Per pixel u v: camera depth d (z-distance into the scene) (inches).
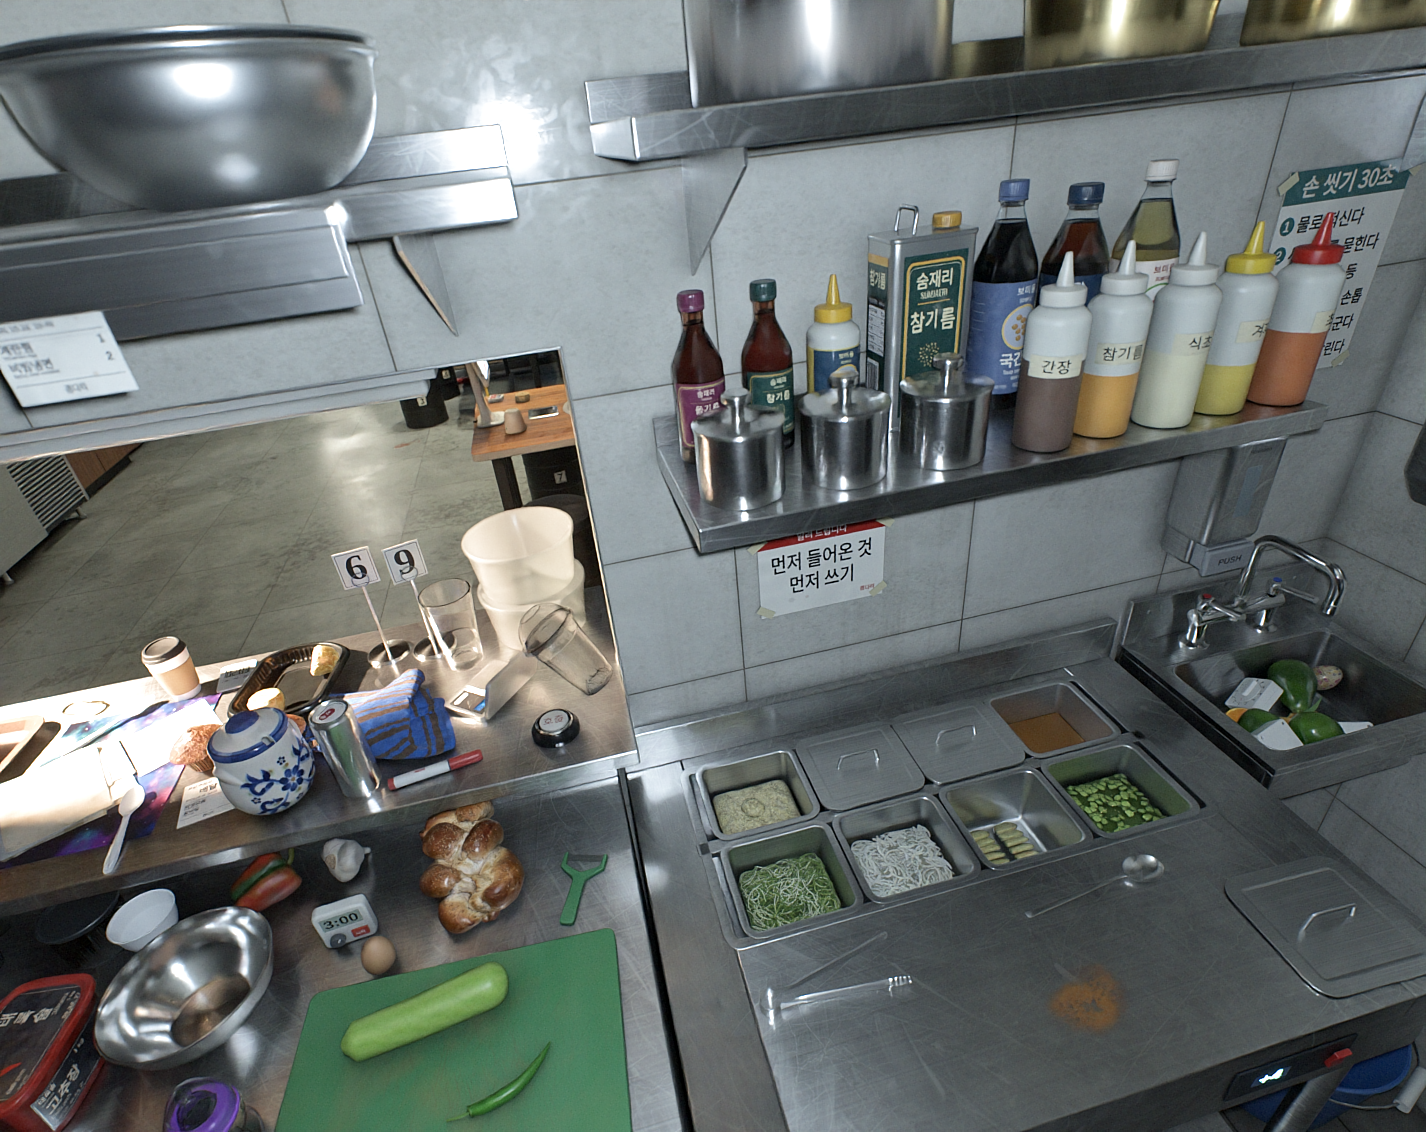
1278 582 53.22
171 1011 38.18
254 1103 34.27
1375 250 43.70
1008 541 48.35
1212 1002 33.95
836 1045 33.96
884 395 32.44
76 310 20.06
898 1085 32.33
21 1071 32.92
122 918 40.55
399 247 23.34
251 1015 37.87
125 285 20.04
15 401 31.92
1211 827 41.74
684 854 43.65
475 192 21.72
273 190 23.12
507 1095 32.30
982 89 23.48
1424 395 47.06
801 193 35.01
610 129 25.96
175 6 27.01
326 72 21.91
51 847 41.03
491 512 165.67
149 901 41.50
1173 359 33.25
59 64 18.96
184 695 51.28
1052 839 45.05
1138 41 26.62
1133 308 31.56
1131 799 46.35
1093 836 43.05
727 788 50.13
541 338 35.56
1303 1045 32.96
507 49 29.82
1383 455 50.12
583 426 38.14
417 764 43.94
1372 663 51.67
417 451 204.44
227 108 20.38
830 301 34.83
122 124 19.92
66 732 49.68
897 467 34.14
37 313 19.90
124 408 32.99
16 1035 34.37
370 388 36.58
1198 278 31.69
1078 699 51.52
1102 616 53.82
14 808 42.89
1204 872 39.45
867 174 35.27
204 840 40.51
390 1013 34.55
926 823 45.99
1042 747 51.18
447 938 40.49
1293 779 45.08
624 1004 36.49
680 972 37.60
